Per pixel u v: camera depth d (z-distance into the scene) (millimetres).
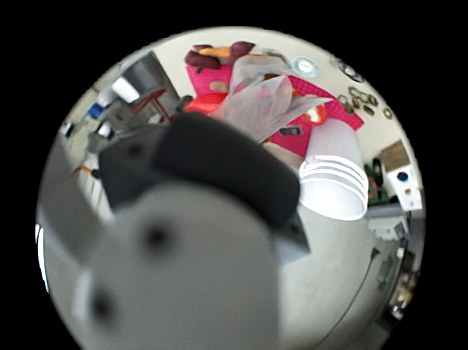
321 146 273
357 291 574
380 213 375
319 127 291
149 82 219
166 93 354
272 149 657
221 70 204
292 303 644
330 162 240
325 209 450
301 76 131
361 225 598
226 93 332
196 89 338
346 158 208
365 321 489
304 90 191
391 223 265
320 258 636
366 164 285
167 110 531
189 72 212
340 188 400
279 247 51
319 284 630
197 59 105
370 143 175
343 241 618
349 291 590
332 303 607
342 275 609
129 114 450
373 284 538
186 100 382
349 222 614
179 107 387
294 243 50
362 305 543
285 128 444
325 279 626
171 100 426
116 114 332
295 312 639
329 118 246
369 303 521
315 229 644
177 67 164
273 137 575
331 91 119
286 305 648
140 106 305
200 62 122
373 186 318
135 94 285
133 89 217
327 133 254
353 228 609
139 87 221
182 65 157
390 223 276
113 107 257
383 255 532
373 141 151
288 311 645
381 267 511
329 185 446
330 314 601
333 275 619
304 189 464
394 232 247
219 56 110
